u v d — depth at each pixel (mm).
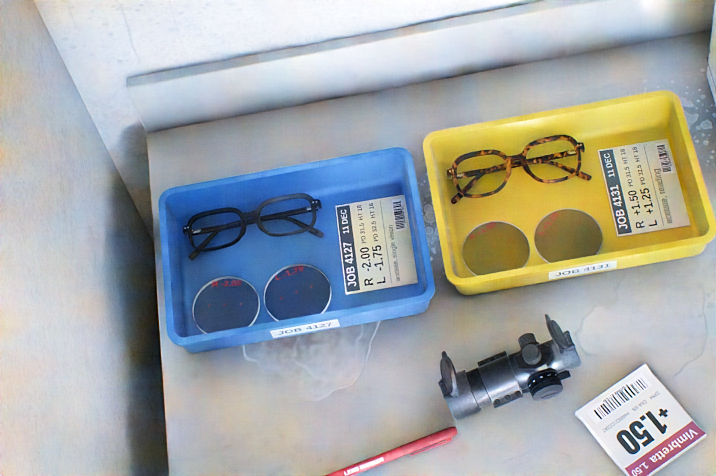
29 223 1227
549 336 1374
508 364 1314
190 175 1513
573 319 1380
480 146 1468
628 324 1370
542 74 1521
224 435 1366
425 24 1471
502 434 1332
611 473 1302
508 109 1505
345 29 1472
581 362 1357
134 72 1486
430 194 1467
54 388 1215
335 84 1517
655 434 1306
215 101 1515
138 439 1494
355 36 1474
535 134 1464
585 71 1516
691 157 1401
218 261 1454
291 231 1439
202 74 1475
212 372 1399
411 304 1363
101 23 1417
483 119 1503
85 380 1322
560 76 1517
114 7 1400
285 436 1358
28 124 1280
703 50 1511
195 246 1451
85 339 1348
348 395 1370
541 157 1458
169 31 1440
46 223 1282
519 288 1403
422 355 1381
